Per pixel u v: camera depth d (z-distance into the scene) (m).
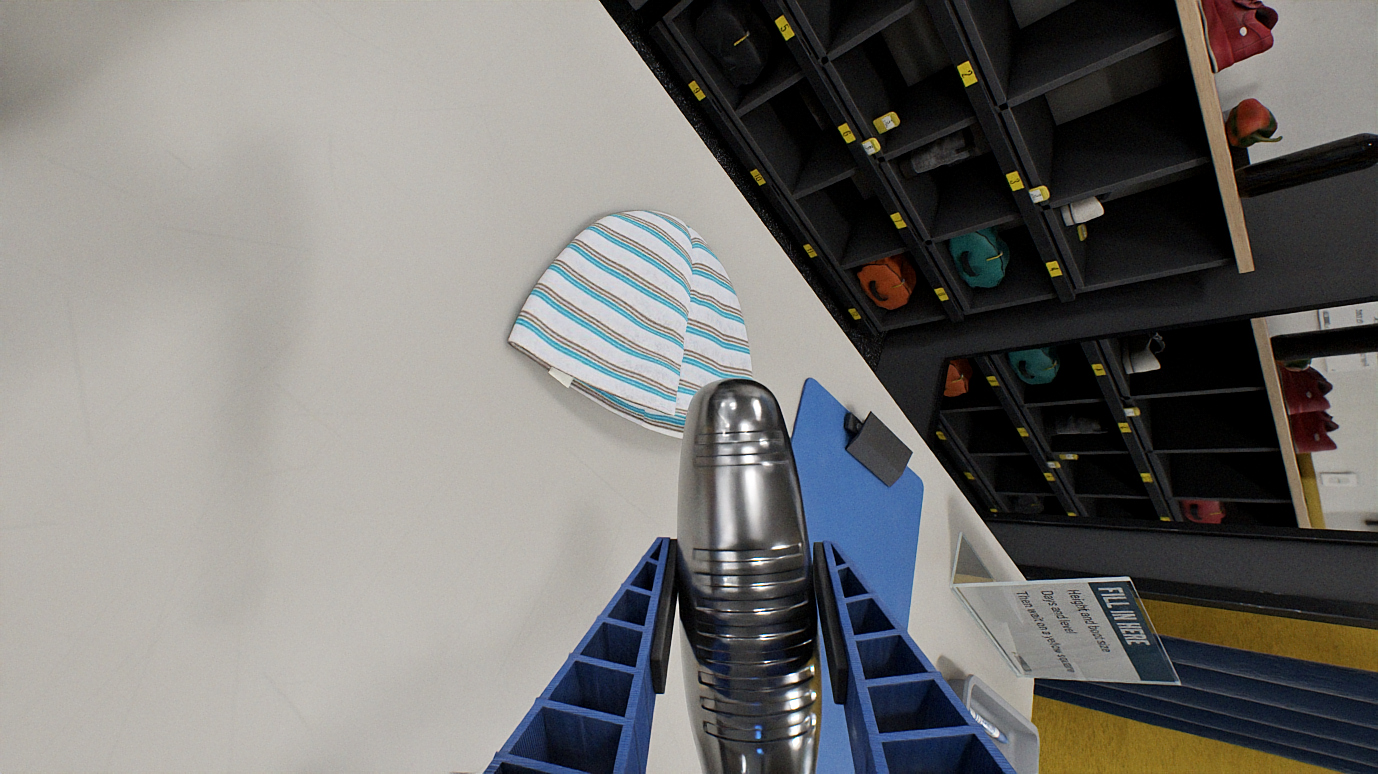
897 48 1.545
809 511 0.454
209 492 0.210
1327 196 1.349
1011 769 0.074
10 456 0.179
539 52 0.341
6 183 0.187
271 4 0.247
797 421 0.461
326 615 0.229
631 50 0.395
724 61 1.438
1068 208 1.396
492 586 0.276
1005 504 1.350
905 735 0.079
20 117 0.191
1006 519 1.326
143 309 0.205
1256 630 1.744
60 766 0.177
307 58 0.254
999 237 1.656
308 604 0.226
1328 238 1.286
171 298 0.211
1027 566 1.243
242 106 0.234
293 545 0.225
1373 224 1.245
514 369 0.300
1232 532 1.045
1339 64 1.236
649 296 0.338
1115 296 1.543
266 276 0.232
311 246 0.244
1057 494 1.288
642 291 0.337
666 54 1.436
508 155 0.316
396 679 0.243
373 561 0.243
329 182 0.252
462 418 0.278
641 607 0.112
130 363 0.201
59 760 0.177
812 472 0.464
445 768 0.251
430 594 0.257
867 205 1.915
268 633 0.216
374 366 0.254
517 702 0.277
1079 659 0.631
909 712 0.090
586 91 0.362
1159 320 1.418
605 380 0.312
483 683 0.267
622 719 0.084
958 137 1.369
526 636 0.284
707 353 0.361
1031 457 1.384
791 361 0.471
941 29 1.147
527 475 0.297
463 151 0.298
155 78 0.216
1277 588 0.970
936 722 0.089
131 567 0.194
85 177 0.199
